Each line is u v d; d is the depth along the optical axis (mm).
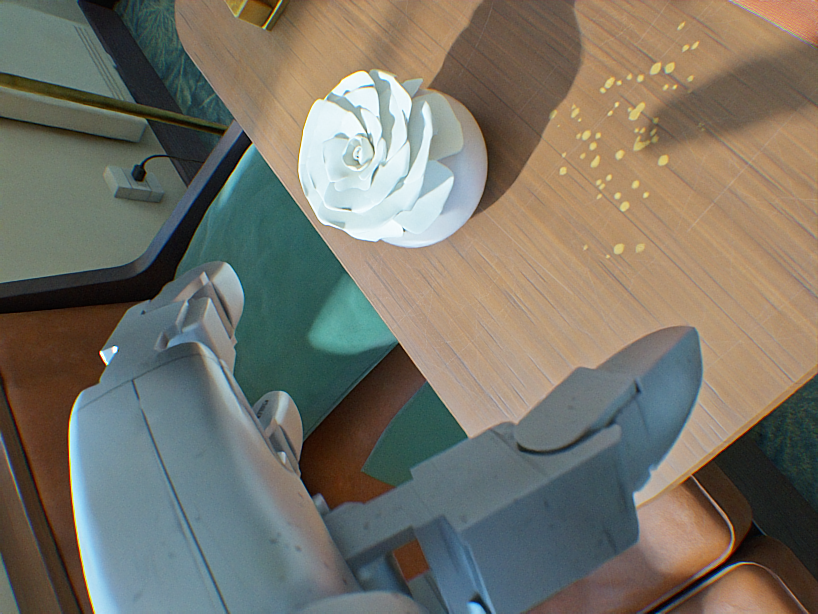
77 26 1771
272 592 84
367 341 714
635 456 124
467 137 329
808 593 543
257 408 233
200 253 870
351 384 768
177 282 197
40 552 650
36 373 808
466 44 374
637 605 609
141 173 1452
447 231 348
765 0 268
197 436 105
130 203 1450
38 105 1386
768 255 272
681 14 293
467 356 378
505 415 361
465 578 113
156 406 113
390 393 810
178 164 1681
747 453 787
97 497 97
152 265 975
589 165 327
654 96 303
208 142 1831
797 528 699
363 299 698
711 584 570
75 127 1482
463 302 379
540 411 124
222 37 536
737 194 280
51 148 1422
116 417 113
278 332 750
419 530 106
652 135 305
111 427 111
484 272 369
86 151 1497
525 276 352
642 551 599
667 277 302
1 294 851
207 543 90
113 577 89
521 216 353
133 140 1605
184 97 1916
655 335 139
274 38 490
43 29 1635
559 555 112
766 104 270
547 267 343
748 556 559
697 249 292
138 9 2115
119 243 1323
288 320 739
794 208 265
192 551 89
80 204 1339
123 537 92
